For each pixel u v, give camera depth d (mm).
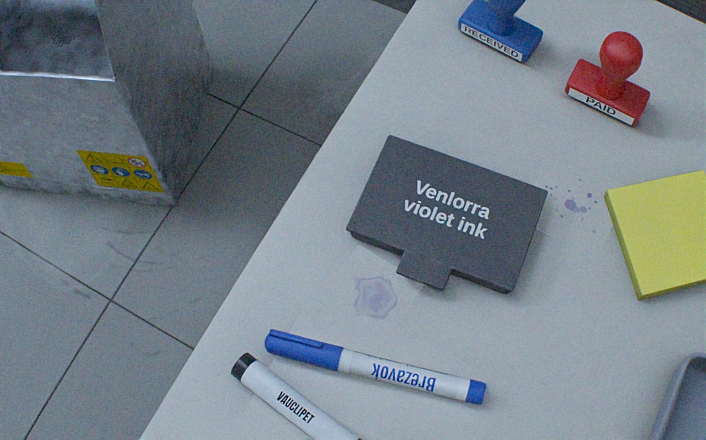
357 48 1738
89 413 1454
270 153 1647
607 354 520
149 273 1558
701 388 503
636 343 522
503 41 600
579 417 505
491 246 538
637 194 553
